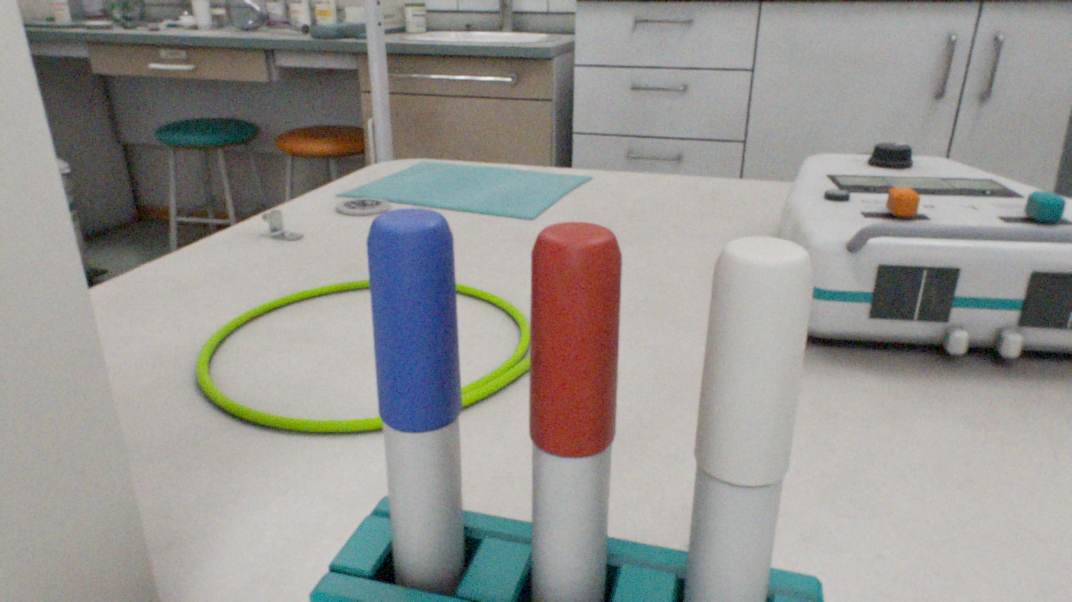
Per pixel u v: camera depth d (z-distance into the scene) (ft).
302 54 7.113
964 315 1.143
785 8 5.799
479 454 0.928
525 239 1.719
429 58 6.706
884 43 5.711
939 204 1.307
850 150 6.039
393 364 0.434
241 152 9.593
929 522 0.817
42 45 7.837
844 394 1.071
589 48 6.285
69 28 7.782
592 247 0.384
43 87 8.790
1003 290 1.122
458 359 0.455
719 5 5.911
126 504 0.616
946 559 0.766
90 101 9.408
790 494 0.859
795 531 0.801
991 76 5.508
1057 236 1.024
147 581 0.649
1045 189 5.784
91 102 9.423
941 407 1.040
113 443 0.596
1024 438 0.971
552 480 0.436
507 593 0.480
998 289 1.122
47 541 0.544
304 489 0.863
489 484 0.872
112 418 0.592
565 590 0.463
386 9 7.620
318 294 1.393
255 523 0.809
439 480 0.468
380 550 0.516
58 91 8.977
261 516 0.819
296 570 0.744
